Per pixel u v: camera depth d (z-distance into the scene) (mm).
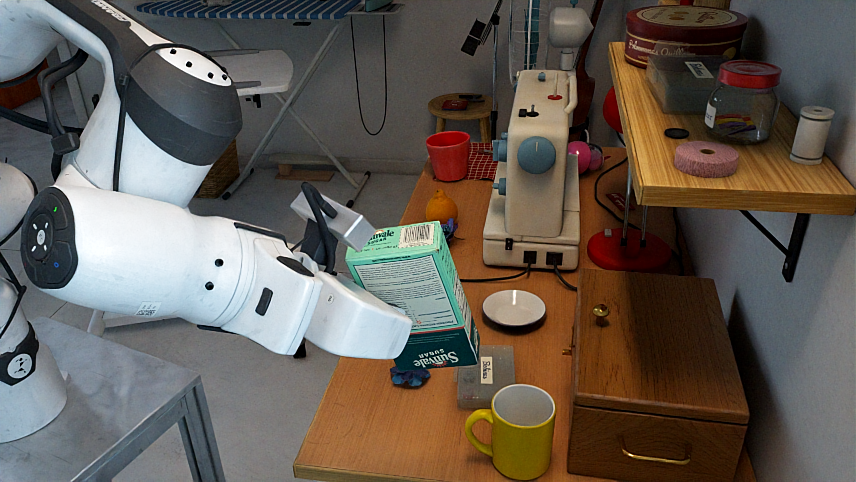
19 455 1025
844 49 712
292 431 2040
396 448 959
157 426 1114
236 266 535
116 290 479
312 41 3384
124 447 1060
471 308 1245
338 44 3370
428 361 753
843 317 676
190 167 542
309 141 3649
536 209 1276
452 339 722
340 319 564
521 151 1201
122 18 554
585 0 3085
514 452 879
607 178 1710
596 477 906
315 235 619
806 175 692
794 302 808
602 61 3201
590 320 975
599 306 954
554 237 1299
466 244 1445
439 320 702
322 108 3546
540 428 858
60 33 558
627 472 890
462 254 1410
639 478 891
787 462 799
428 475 916
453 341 725
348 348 567
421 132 3520
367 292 639
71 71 556
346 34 3339
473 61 3300
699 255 1306
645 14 1051
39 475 991
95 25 537
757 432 910
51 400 1089
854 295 656
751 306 969
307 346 2389
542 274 1337
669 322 966
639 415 842
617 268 1324
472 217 1550
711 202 680
